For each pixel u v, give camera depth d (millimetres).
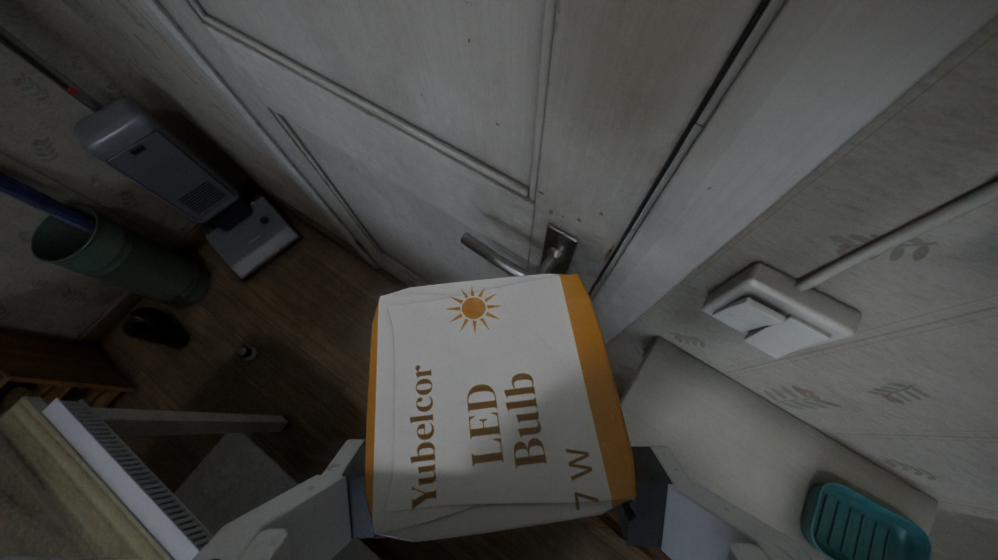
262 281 1618
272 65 547
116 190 1341
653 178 293
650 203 318
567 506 78
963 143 167
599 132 287
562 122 301
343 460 94
